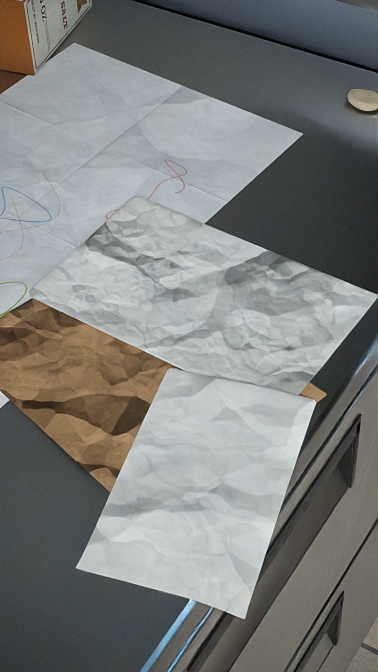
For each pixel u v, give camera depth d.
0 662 0.913
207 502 1.008
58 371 1.120
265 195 1.290
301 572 1.197
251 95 1.421
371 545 1.441
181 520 0.996
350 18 1.482
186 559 0.970
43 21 1.453
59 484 1.029
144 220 1.266
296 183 1.303
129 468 1.035
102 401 1.092
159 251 1.231
